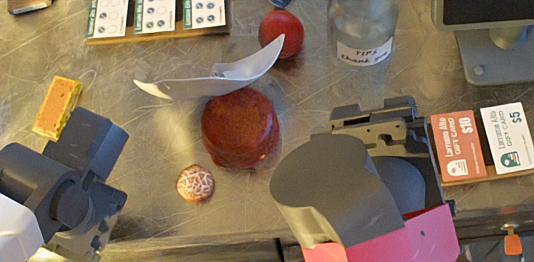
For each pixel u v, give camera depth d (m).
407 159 0.475
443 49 0.919
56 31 0.979
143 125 0.912
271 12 0.901
